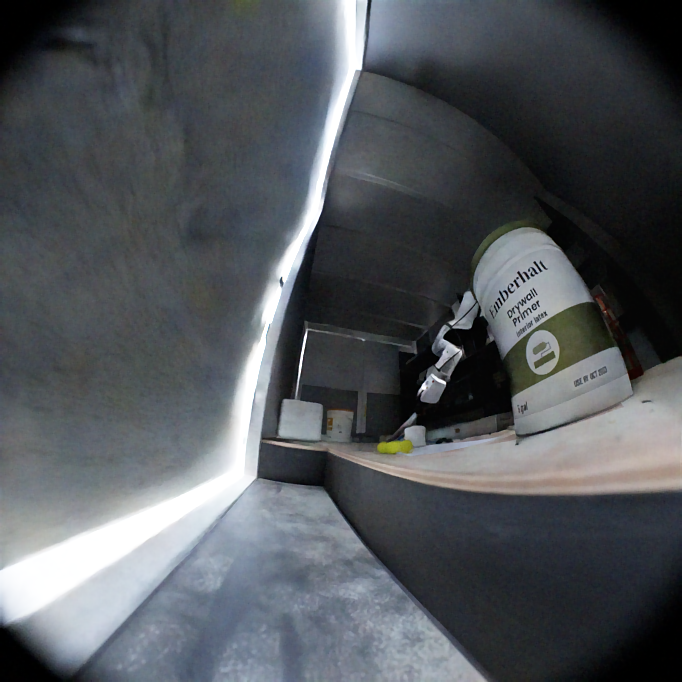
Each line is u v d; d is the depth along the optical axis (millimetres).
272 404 723
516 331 212
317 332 2934
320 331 2959
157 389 139
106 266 50
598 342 66
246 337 491
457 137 533
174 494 121
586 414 63
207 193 140
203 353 258
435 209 1213
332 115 447
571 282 110
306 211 950
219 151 107
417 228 1441
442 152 704
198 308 222
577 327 98
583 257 381
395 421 2507
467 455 159
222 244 237
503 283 235
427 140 649
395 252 1738
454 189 975
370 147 811
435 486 102
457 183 912
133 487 59
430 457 213
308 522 205
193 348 224
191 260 172
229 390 396
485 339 1509
